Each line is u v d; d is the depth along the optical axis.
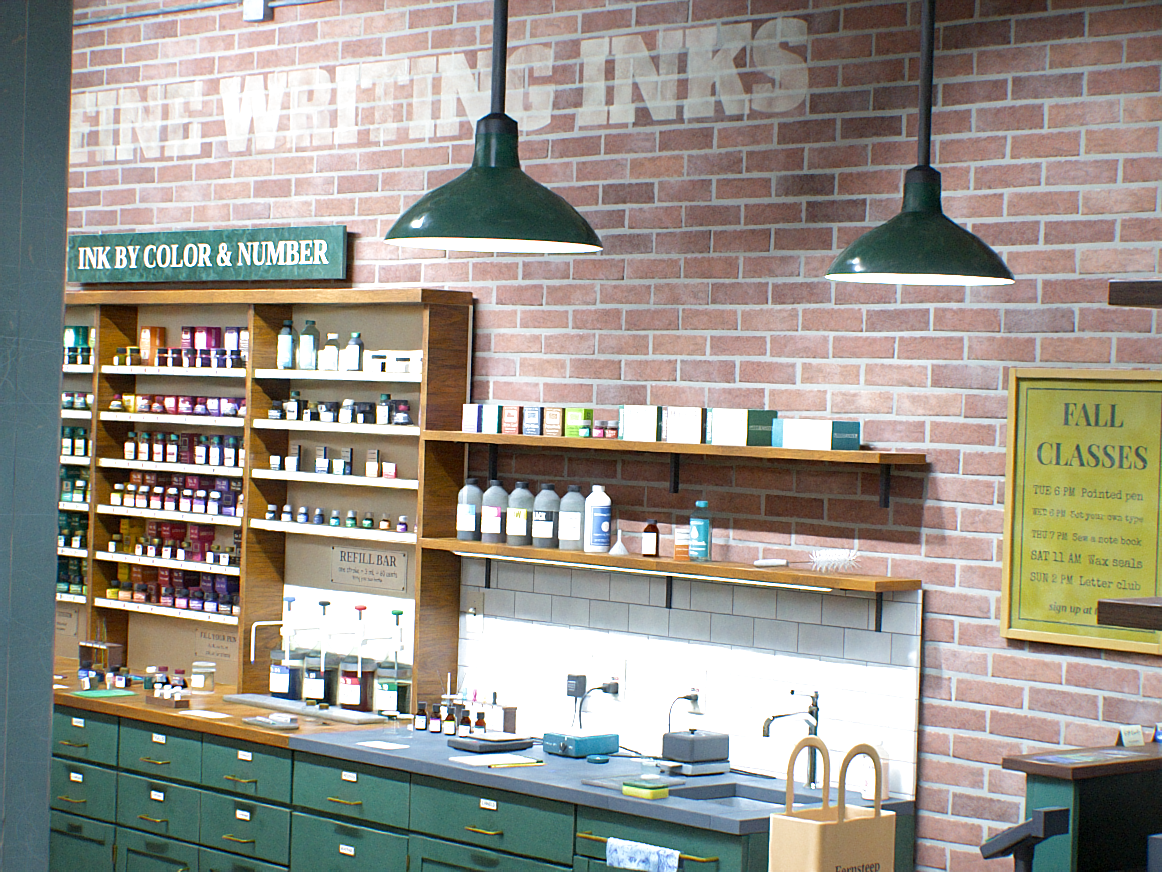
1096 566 6.219
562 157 7.570
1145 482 6.125
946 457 6.557
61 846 8.276
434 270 7.965
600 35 7.464
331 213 8.326
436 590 7.750
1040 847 5.338
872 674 6.674
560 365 7.565
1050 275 6.341
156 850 7.896
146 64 9.071
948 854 6.539
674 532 7.231
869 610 6.684
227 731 7.624
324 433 8.283
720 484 7.106
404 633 7.991
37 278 1.331
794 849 4.763
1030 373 6.347
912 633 6.583
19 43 1.316
